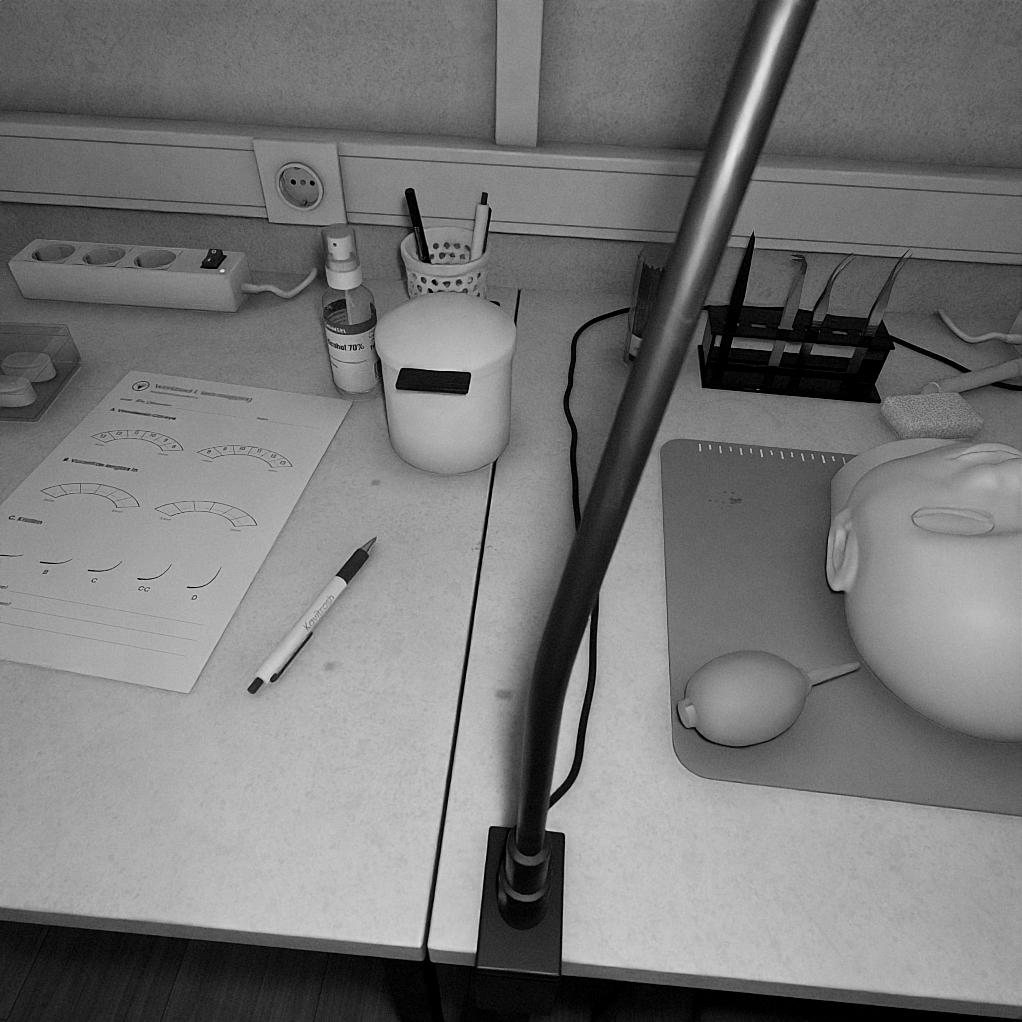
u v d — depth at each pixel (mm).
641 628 490
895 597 432
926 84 675
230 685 451
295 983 979
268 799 403
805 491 585
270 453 600
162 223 826
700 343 739
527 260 823
